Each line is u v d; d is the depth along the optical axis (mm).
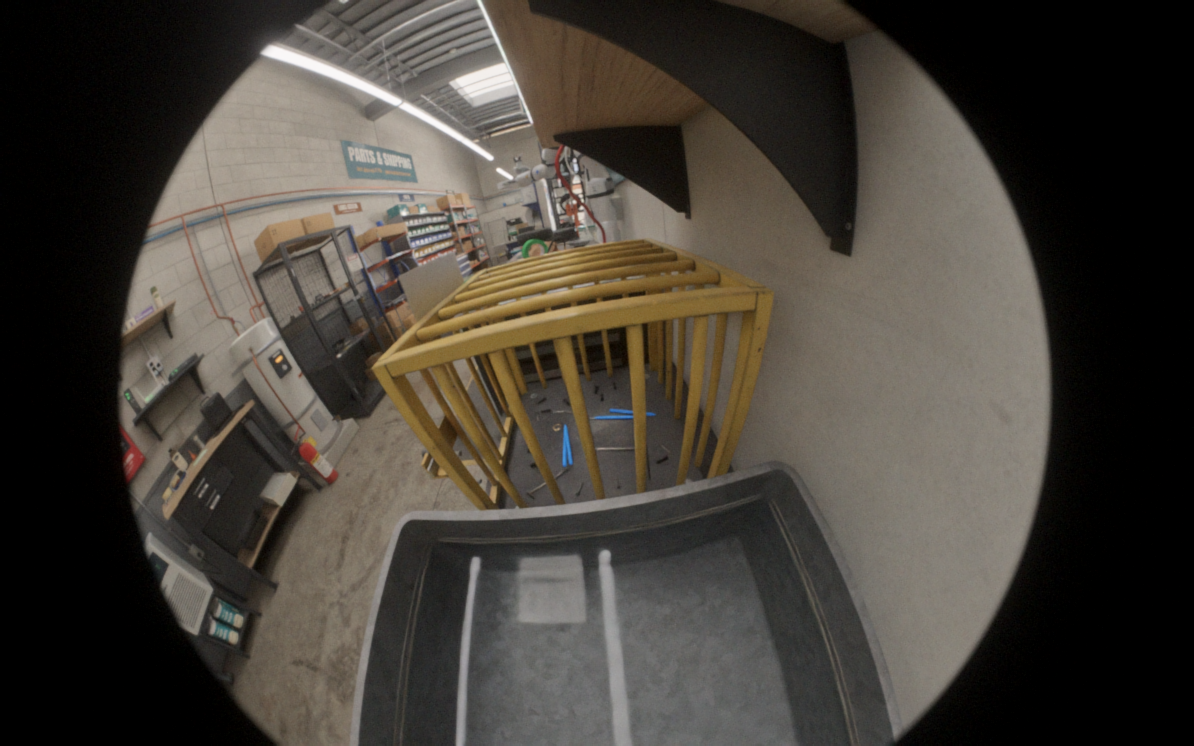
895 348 125
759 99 90
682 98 222
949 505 65
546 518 253
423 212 3678
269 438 1020
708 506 266
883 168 74
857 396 178
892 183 74
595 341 925
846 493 193
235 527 710
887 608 96
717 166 304
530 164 7181
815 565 166
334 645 550
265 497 977
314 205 1602
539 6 51
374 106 1821
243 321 1014
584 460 588
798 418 283
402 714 107
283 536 1024
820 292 205
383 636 154
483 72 2854
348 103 1432
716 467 391
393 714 99
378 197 2725
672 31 64
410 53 1365
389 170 2834
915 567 82
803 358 259
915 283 90
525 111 1935
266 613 523
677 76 89
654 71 155
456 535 285
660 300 222
